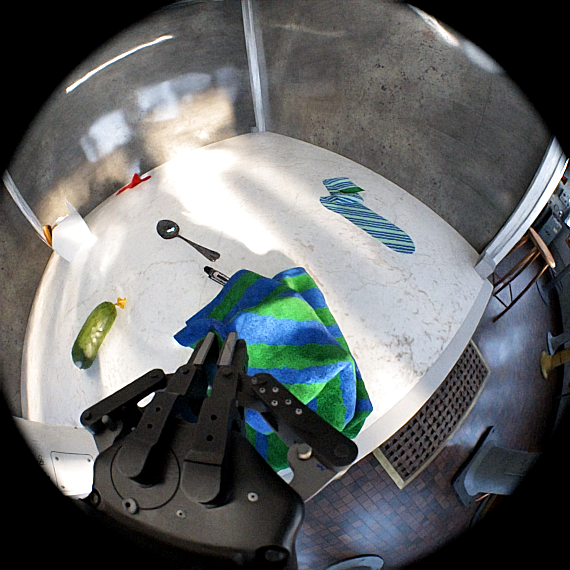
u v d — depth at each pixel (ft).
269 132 2.591
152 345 0.660
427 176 0.990
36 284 1.005
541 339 1.777
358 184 1.281
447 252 0.870
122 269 0.936
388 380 0.554
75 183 1.331
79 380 0.504
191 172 1.709
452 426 1.721
